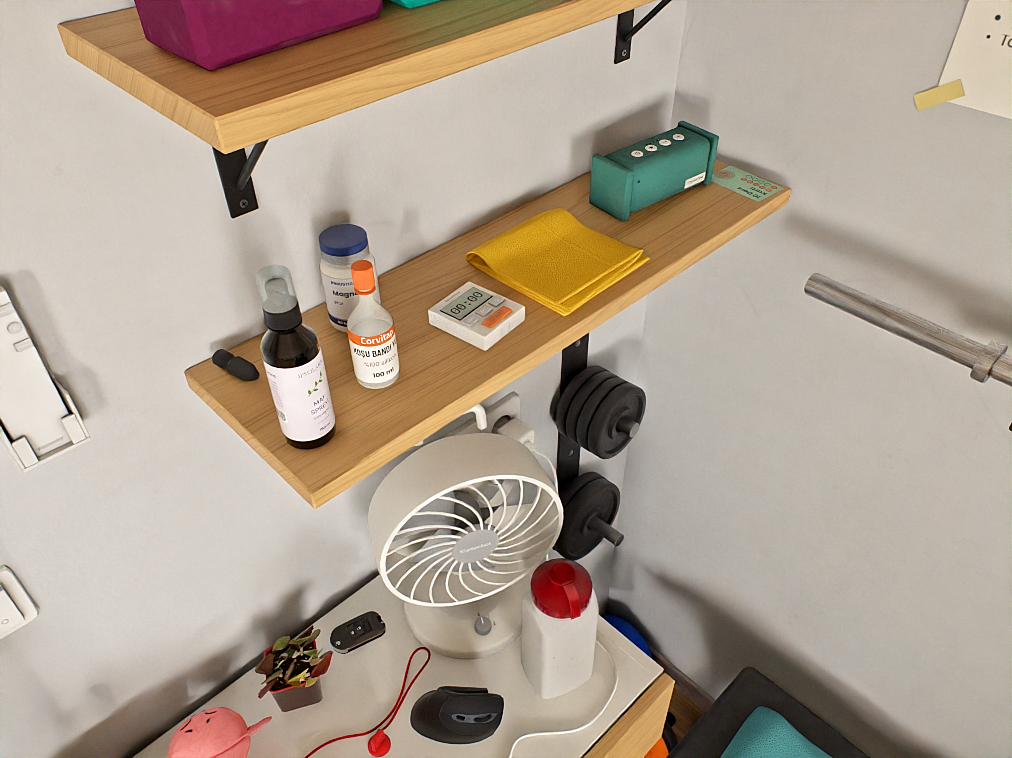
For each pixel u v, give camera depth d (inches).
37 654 32.82
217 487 35.26
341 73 20.05
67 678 34.54
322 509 41.02
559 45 37.10
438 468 36.77
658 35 41.87
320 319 33.47
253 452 35.76
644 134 45.21
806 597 57.13
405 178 34.36
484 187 38.07
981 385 40.42
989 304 38.27
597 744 39.28
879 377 44.39
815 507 52.41
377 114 31.79
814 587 56.05
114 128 25.15
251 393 30.07
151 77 19.86
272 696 41.18
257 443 28.24
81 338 27.65
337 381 30.54
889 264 40.89
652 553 68.63
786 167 42.49
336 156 31.37
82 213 25.69
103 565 32.96
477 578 40.83
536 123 38.51
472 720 38.39
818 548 53.98
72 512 30.72
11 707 33.21
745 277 47.77
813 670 60.39
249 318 32.13
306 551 41.74
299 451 27.82
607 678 41.73
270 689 39.30
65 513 30.53
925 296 40.32
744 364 51.03
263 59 20.76
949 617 48.78
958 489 44.16
